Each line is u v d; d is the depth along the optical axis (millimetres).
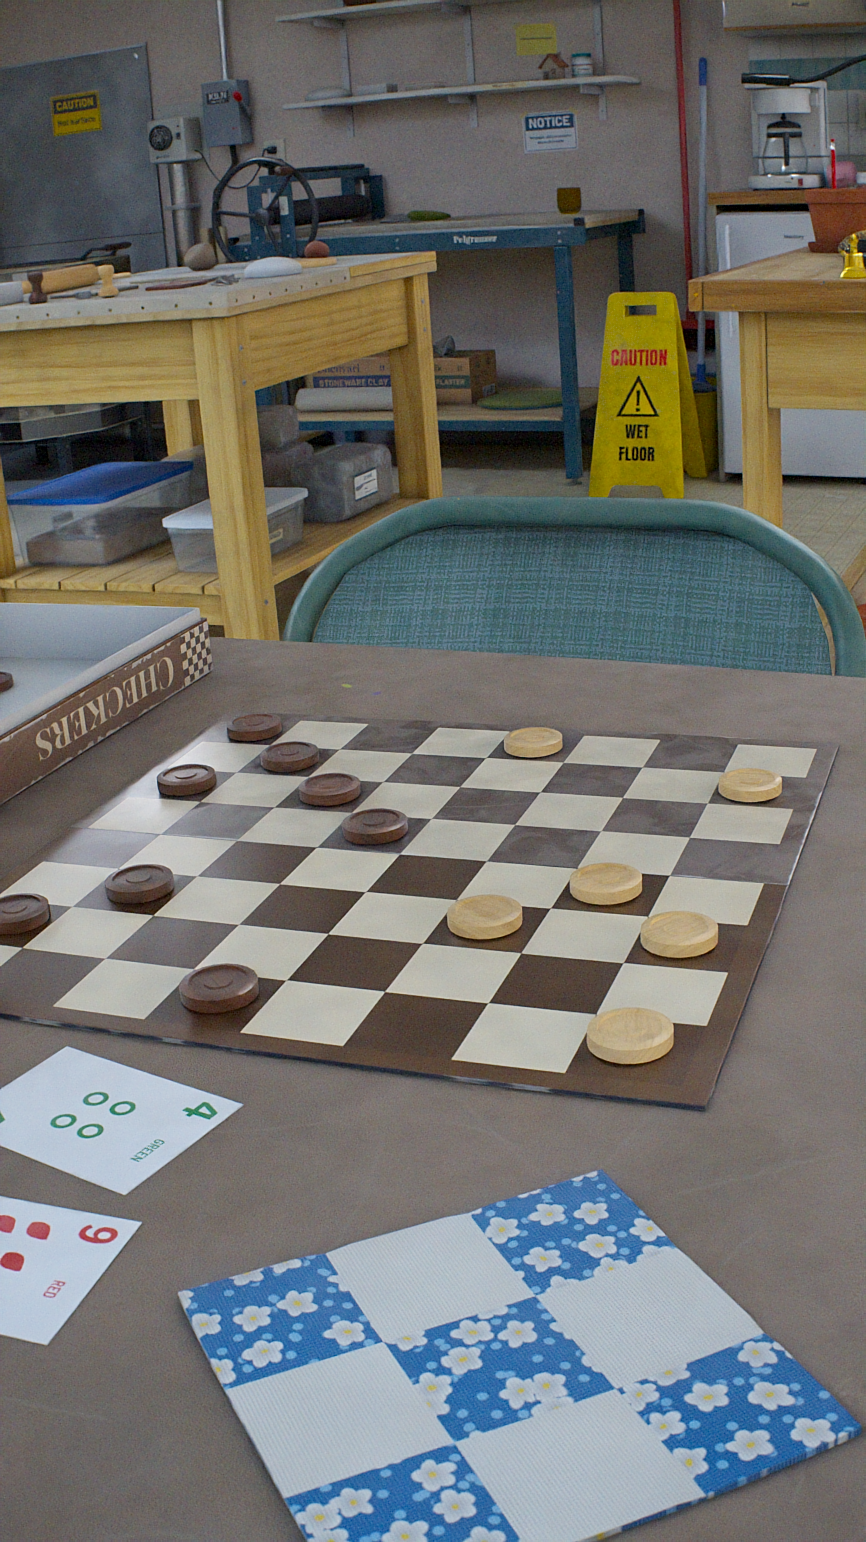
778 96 4587
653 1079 569
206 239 5878
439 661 1053
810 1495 384
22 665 1099
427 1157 539
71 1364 449
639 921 685
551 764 862
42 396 3419
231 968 656
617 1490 389
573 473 5180
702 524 1135
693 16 5132
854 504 4723
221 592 3390
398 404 4033
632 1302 458
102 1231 508
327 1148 547
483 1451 406
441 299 5877
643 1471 395
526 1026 610
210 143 5889
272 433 4025
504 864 748
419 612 1206
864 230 2556
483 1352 443
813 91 4694
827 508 4689
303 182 5092
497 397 5502
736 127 5225
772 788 794
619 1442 405
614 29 5251
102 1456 413
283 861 768
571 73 5369
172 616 1059
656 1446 403
